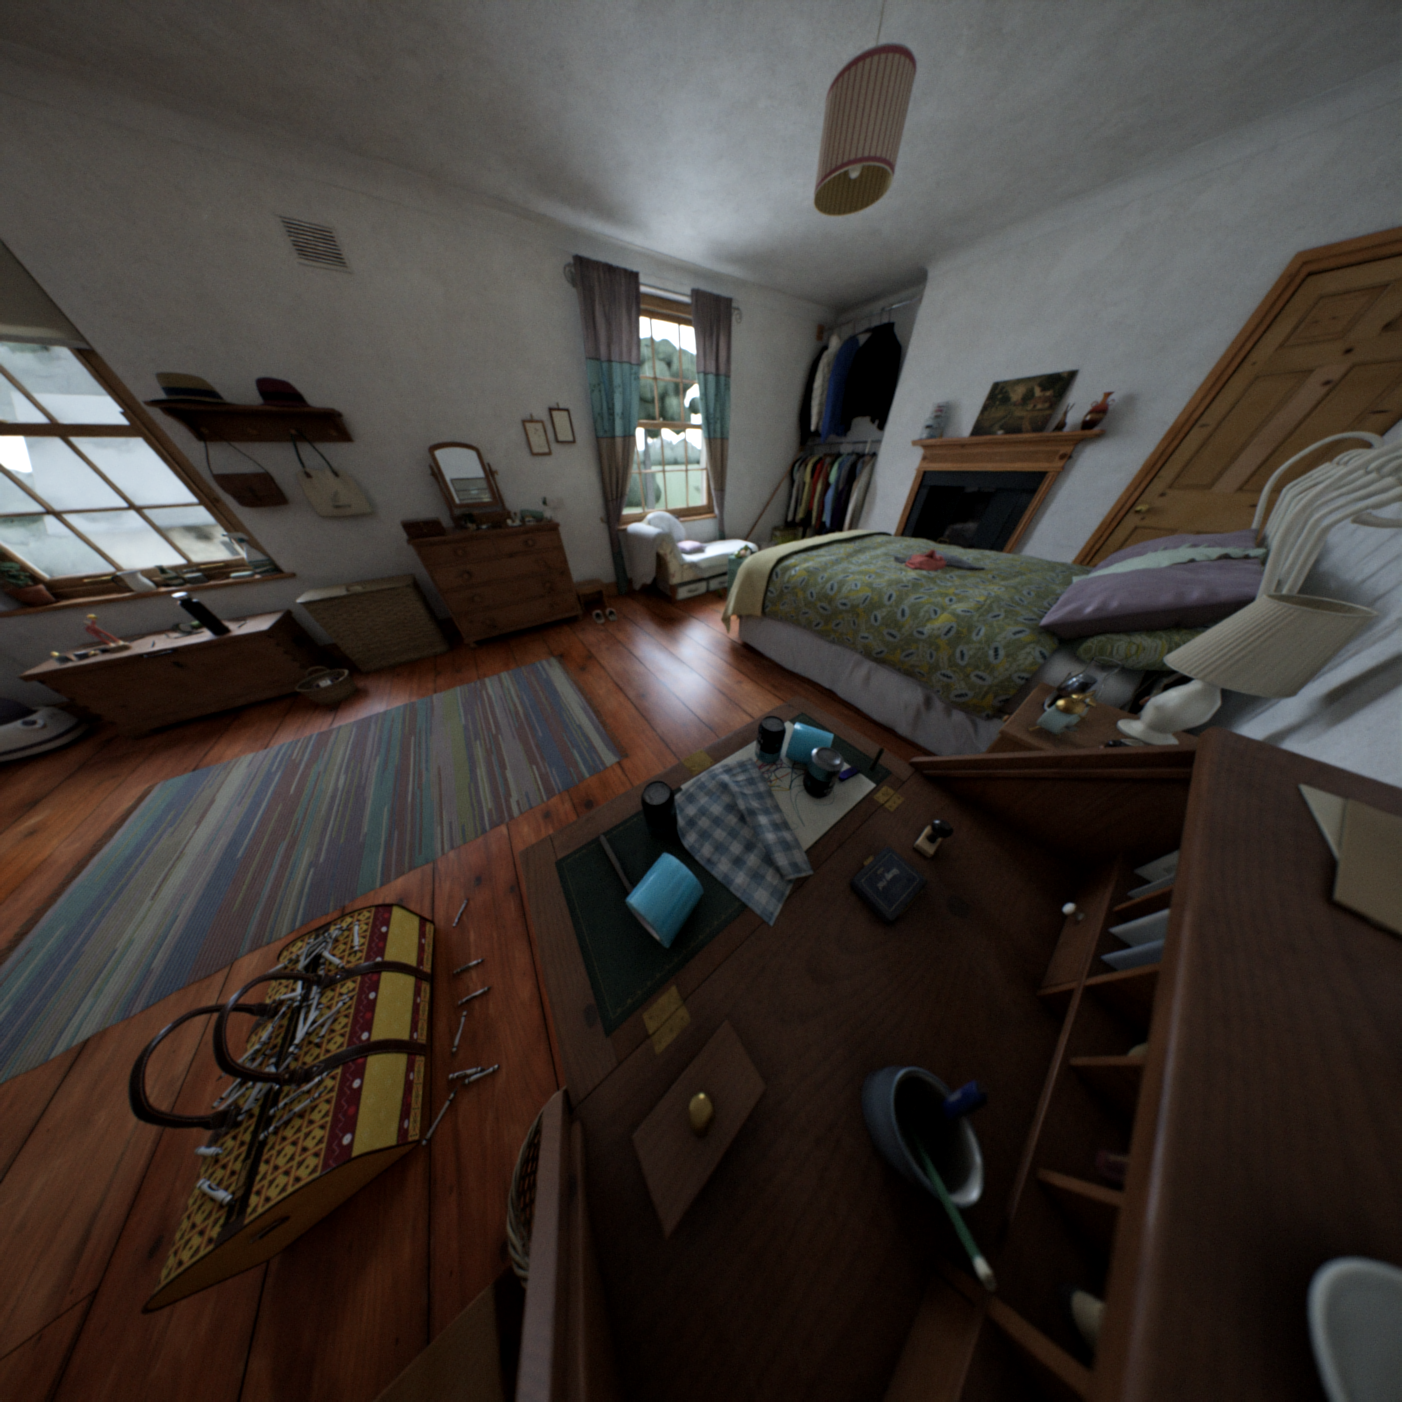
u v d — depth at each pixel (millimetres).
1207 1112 148
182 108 1333
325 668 2154
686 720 1879
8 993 950
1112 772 407
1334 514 1377
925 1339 219
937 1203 272
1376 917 203
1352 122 1420
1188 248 1789
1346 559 1026
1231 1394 104
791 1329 234
